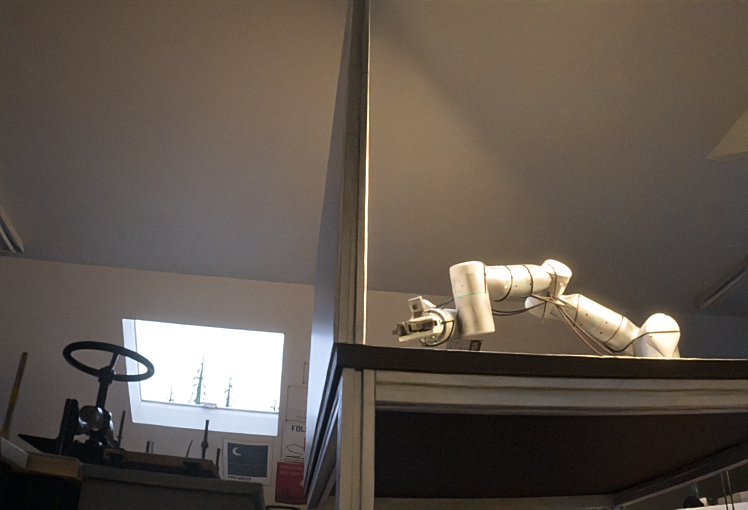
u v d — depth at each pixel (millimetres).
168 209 3312
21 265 3839
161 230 3499
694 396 854
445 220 3372
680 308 4322
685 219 3294
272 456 4694
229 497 1026
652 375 855
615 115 2599
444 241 3560
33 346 4127
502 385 827
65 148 2844
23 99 2531
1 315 3997
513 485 1672
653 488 1702
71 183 3097
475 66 2398
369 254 3701
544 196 3154
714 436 1241
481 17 2180
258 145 2849
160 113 2649
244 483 1026
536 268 1810
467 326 1613
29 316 4016
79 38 2246
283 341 4235
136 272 3926
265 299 4080
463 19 2193
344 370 810
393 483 1613
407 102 2592
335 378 853
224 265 3847
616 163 2892
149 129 2741
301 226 3447
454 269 1650
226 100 2586
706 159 2822
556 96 2521
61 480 1003
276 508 4989
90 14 2145
